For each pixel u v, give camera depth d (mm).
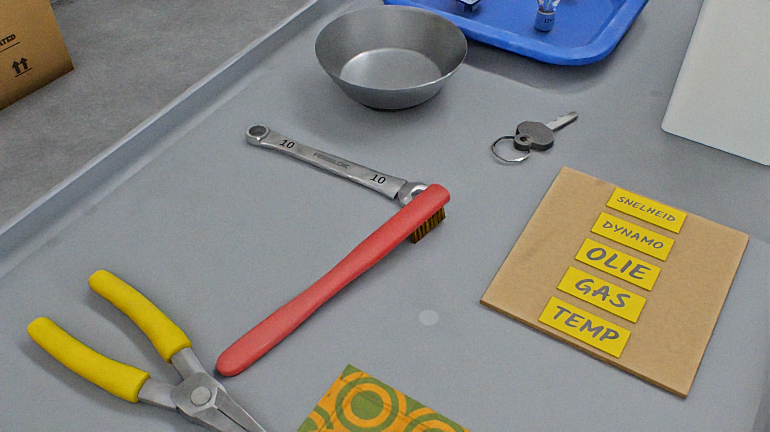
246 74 555
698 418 355
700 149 496
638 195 459
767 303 404
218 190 471
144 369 377
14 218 424
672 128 504
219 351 385
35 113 1786
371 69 547
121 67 1922
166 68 1917
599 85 549
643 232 435
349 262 408
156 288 415
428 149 498
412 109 530
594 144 501
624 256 422
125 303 391
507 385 369
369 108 531
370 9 555
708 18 444
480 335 390
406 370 376
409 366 377
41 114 1783
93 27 2063
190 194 469
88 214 457
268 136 501
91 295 412
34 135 1726
